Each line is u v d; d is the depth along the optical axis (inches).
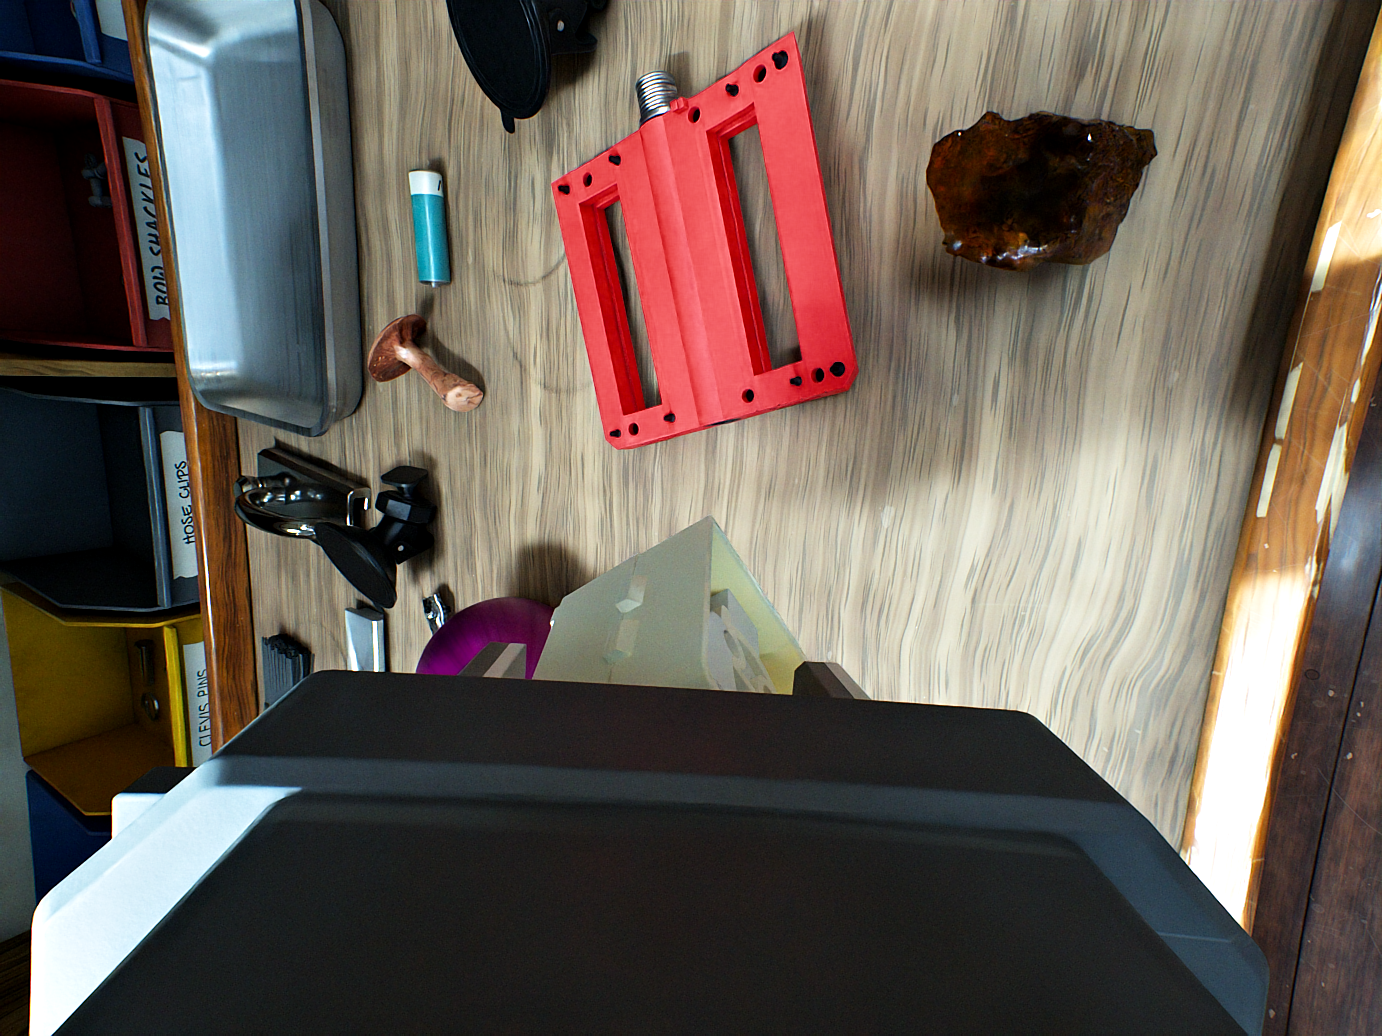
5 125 23.85
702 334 11.18
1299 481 7.56
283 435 20.24
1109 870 3.20
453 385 14.98
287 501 19.50
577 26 12.06
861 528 11.00
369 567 15.43
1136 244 8.64
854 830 3.05
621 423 12.37
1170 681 9.04
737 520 12.24
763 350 11.12
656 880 2.66
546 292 13.99
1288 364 7.56
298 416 18.22
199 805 3.03
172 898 3.10
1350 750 36.84
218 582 21.81
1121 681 9.33
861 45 10.08
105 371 21.09
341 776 3.07
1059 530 9.47
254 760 3.08
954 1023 2.20
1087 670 9.53
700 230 10.98
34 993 3.18
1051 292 9.17
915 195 9.92
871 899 2.66
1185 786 9.13
